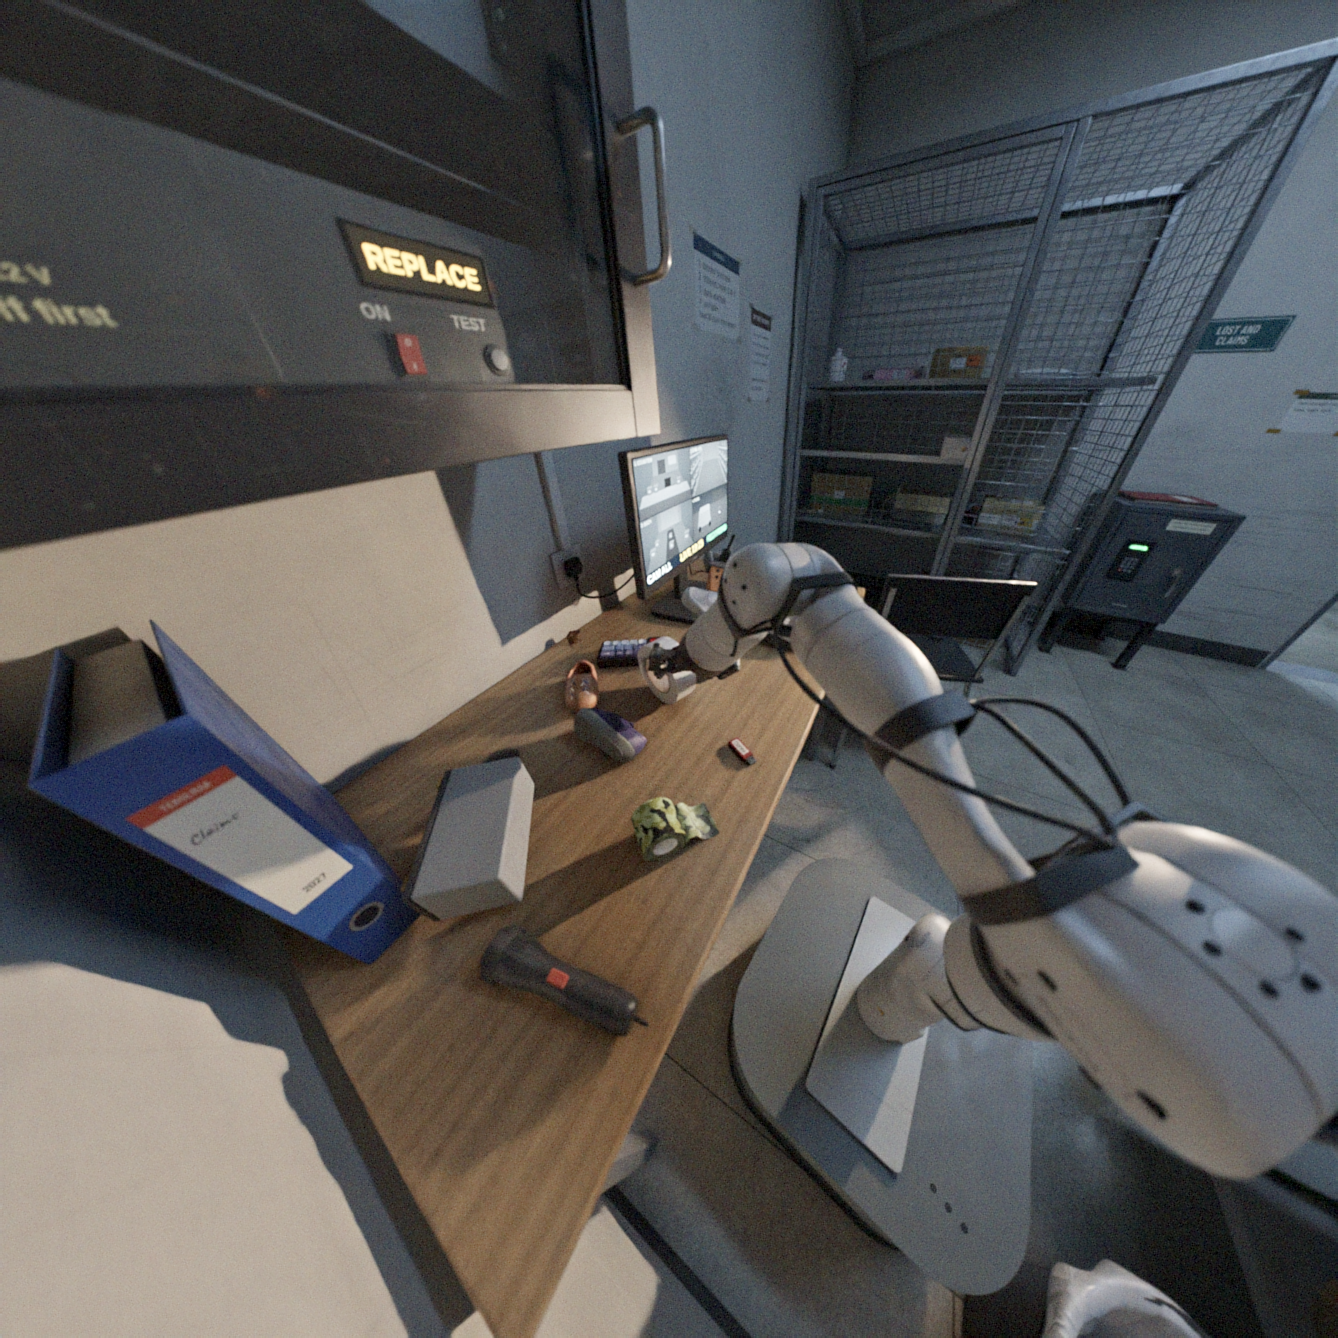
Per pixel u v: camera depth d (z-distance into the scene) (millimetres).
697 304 946
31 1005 171
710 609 413
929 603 981
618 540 940
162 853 201
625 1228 491
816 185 1228
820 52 1130
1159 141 1164
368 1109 257
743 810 476
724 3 725
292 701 446
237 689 398
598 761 552
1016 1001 231
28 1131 137
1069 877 136
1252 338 1277
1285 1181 461
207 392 139
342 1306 175
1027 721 1521
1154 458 1590
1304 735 1364
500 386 247
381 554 496
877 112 1463
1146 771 1274
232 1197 177
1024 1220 409
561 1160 238
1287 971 102
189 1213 158
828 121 1320
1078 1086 666
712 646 423
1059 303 1502
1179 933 116
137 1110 174
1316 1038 95
